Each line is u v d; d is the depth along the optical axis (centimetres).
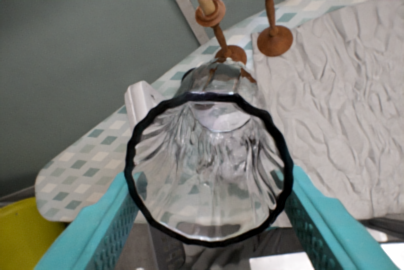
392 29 44.0
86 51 67.4
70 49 65.3
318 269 9.1
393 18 44.3
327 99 44.2
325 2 47.9
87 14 57.5
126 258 141.6
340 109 43.4
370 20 45.1
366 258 7.7
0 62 63.7
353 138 42.0
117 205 11.0
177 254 135.2
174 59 80.0
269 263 55.5
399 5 44.5
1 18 54.0
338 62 45.0
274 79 47.2
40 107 84.1
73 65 70.7
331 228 9.0
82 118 97.4
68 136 107.5
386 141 40.8
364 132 41.8
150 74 83.7
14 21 55.0
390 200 39.0
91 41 64.8
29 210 125.6
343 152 41.9
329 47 45.9
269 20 42.8
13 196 155.6
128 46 69.7
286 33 47.2
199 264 112.2
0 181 132.1
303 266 53.8
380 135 41.2
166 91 52.4
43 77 71.9
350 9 46.3
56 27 58.5
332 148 42.4
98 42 65.7
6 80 69.5
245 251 107.6
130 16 61.1
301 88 45.7
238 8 68.1
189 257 129.4
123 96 91.2
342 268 7.5
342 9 46.7
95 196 51.6
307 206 10.4
